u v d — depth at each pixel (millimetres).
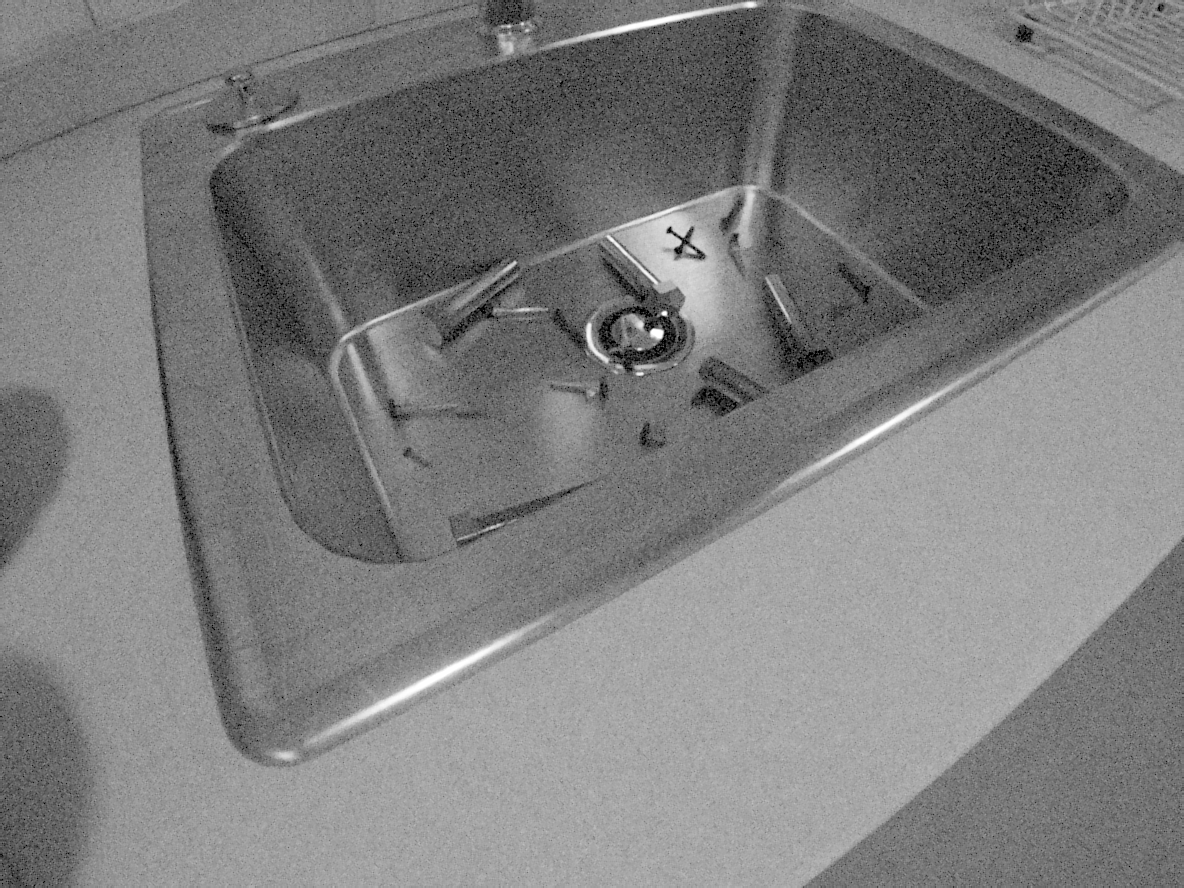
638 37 458
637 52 467
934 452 213
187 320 262
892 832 887
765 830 147
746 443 215
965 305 255
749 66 523
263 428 225
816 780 153
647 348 479
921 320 249
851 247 551
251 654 173
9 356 258
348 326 497
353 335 499
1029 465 208
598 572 186
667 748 159
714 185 600
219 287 275
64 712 164
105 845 142
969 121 407
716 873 141
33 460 221
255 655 173
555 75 448
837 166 529
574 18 463
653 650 175
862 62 462
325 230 438
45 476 216
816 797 151
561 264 547
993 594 181
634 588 187
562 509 201
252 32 429
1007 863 844
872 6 490
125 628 180
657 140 532
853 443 212
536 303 517
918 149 453
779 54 515
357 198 435
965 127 412
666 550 190
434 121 427
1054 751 938
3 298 286
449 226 488
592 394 451
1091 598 178
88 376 247
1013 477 206
